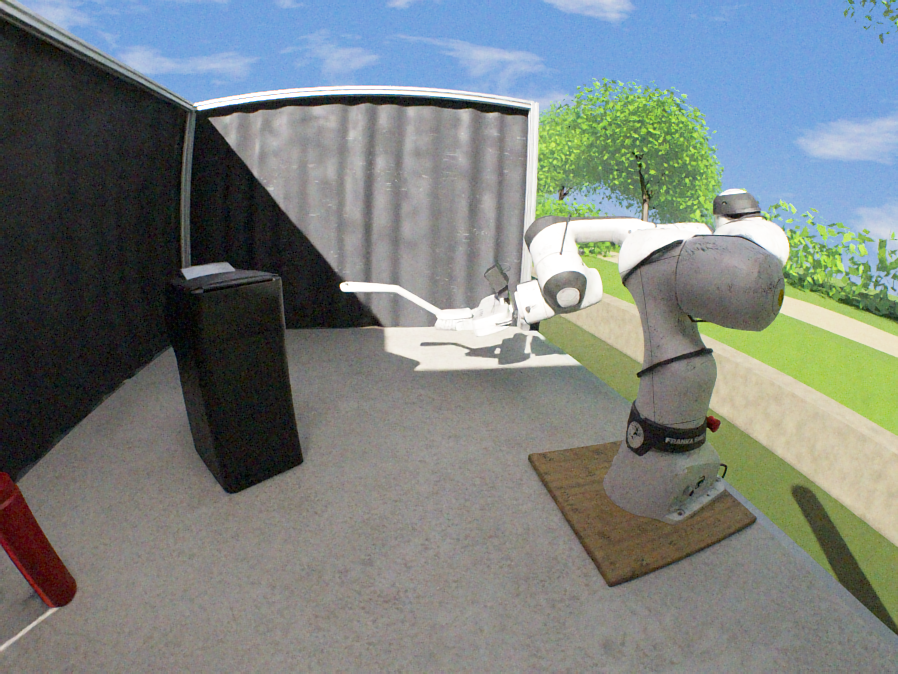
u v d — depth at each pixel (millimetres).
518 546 446
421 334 1321
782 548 355
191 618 269
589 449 648
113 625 215
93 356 656
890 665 126
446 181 1277
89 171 549
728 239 359
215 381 444
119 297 757
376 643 297
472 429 737
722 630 265
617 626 309
